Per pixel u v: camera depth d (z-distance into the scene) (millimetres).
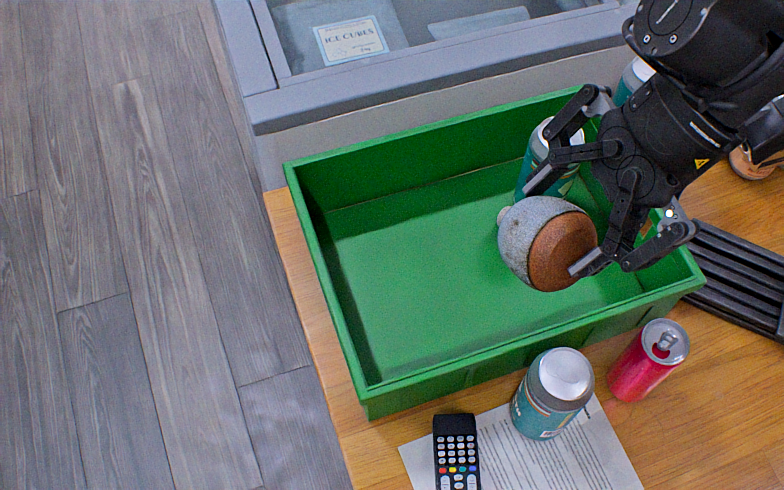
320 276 737
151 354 1651
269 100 899
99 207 1844
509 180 938
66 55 2107
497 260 879
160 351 1656
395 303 848
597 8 1004
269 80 916
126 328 1681
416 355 817
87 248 1784
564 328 715
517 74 981
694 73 403
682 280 743
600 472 761
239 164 1920
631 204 494
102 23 2175
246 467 1532
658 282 827
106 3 2220
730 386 812
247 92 905
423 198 921
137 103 2017
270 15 982
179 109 2009
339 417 786
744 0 361
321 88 911
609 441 778
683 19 380
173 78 2066
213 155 1933
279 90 908
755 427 788
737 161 939
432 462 763
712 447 776
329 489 1514
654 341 701
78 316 1692
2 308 1696
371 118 955
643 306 736
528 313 846
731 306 829
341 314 717
